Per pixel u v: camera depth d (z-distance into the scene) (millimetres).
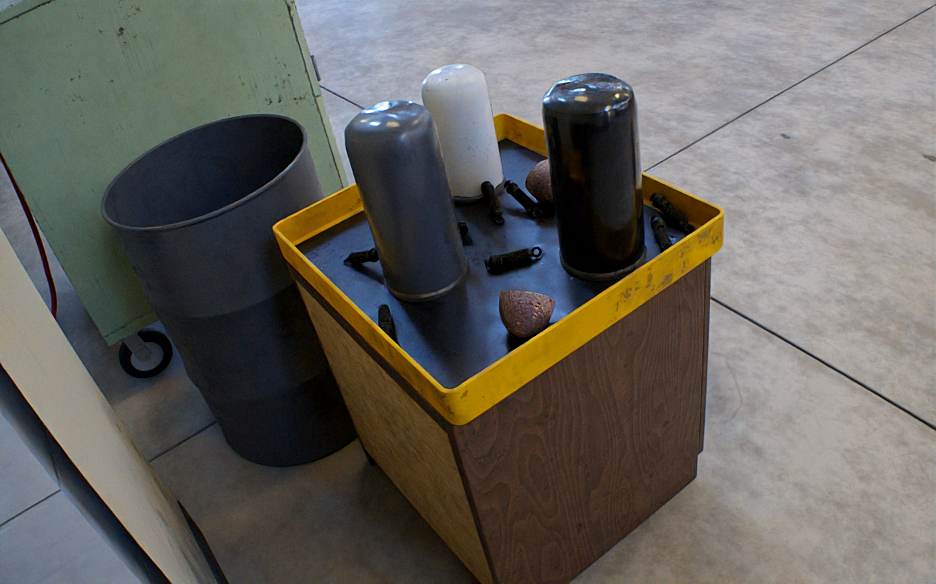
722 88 2328
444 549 1202
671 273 890
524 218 1045
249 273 1137
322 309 1035
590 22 2970
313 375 1290
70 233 1364
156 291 1161
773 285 1566
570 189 844
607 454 1009
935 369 1303
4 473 563
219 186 1404
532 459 904
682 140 2105
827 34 2566
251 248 1119
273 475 1382
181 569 838
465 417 775
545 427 891
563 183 847
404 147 811
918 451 1174
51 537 615
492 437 837
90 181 1348
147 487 976
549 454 922
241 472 1400
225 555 1252
